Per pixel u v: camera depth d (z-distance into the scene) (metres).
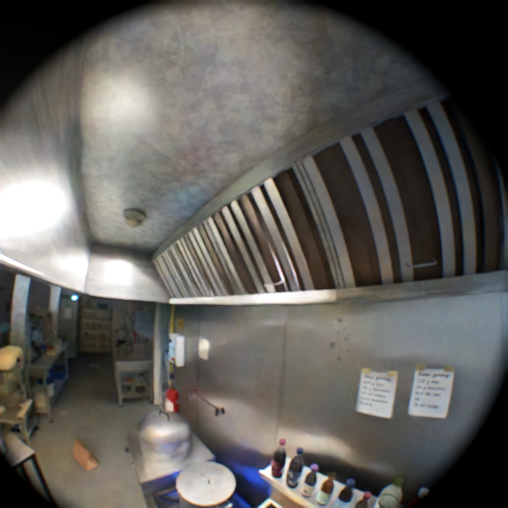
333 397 0.642
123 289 1.476
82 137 0.363
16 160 0.141
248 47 0.186
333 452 0.544
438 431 0.257
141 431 1.022
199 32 0.151
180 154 0.518
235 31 0.151
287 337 0.913
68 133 0.280
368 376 0.541
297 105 0.319
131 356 2.671
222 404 1.240
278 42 0.167
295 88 0.272
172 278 1.515
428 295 0.304
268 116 0.367
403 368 0.449
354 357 0.619
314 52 0.173
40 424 1.154
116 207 0.828
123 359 2.660
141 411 2.367
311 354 0.784
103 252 1.381
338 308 0.721
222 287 1.028
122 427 1.817
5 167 0.121
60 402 1.816
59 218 0.448
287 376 0.862
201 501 0.523
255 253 0.738
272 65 0.223
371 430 0.462
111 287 1.406
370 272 0.444
